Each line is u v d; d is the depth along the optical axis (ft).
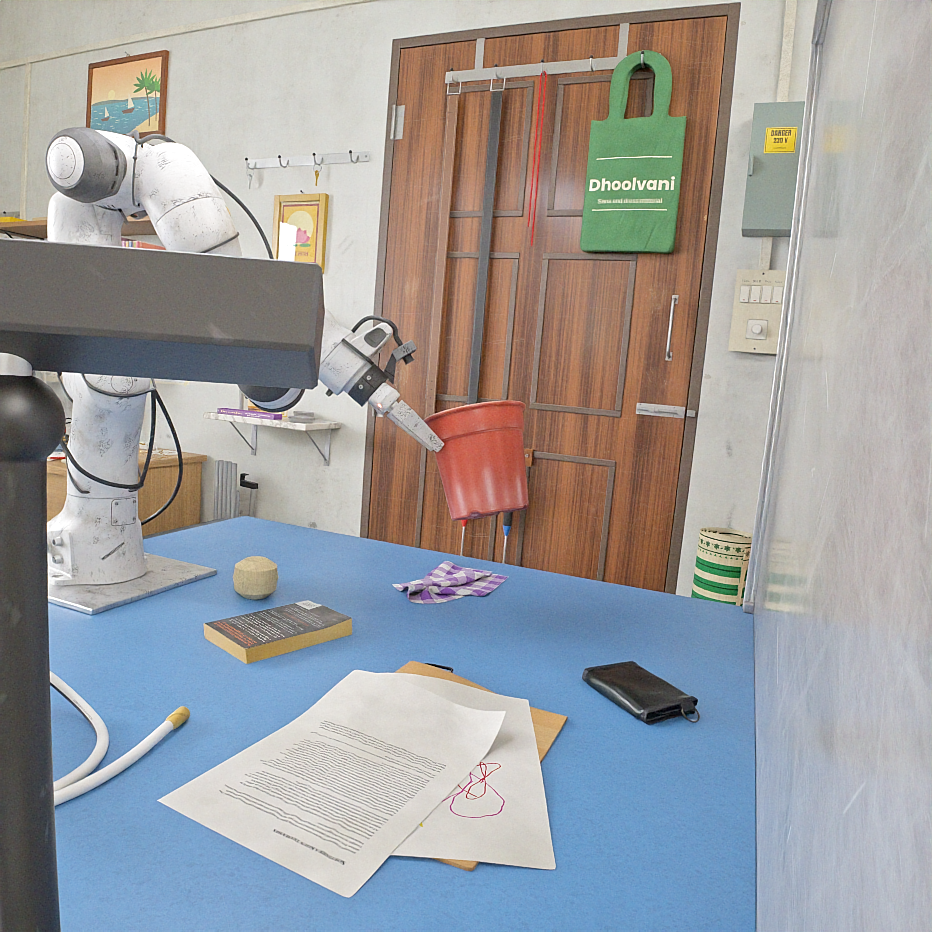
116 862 1.711
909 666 0.730
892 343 1.050
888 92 1.329
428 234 6.832
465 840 1.909
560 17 6.137
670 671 3.227
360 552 4.891
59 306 0.577
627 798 2.187
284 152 7.385
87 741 2.243
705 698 2.961
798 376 3.009
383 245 7.030
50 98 8.694
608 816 2.086
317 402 7.505
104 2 8.205
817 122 3.650
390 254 7.012
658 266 6.025
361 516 7.422
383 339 3.415
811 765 1.263
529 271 6.475
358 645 3.253
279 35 7.281
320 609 3.475
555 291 6.398
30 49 8.773
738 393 5.869
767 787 1.948
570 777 2.286
